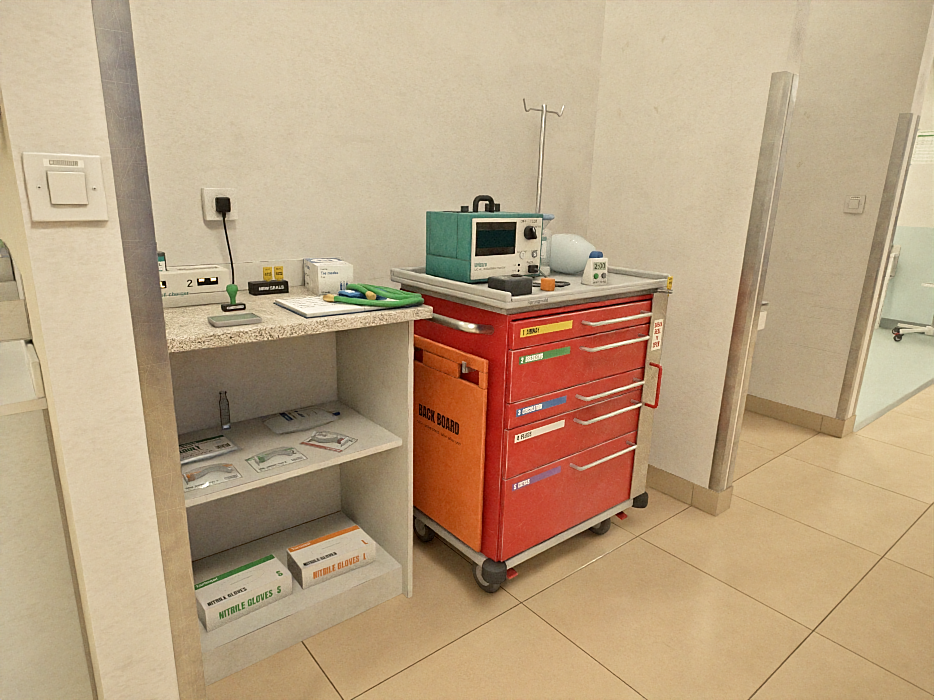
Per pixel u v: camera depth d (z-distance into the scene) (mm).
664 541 2119
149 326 867
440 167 2023
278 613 1570
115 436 873
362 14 1730
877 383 4041
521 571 1930
